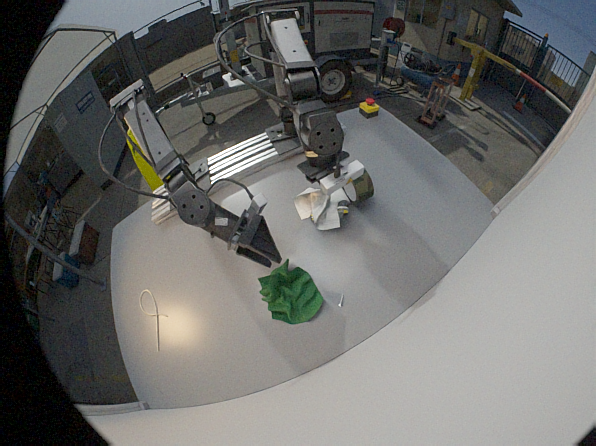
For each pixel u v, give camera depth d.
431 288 0.445
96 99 1.040
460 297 0.226
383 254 0.505
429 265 0.485
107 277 0.884
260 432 0.088
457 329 0.146
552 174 0.248
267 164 0.666
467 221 0.566
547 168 0.318
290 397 0.190
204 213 0.259
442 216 0.576
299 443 0.065
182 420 0.100
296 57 0.301
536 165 0.381
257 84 1.918
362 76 3.106
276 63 0.286
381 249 0.513
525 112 3.280
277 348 0.354
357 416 0.089
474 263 0.326
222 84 1.905
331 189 0.356
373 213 0.577
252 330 0.373
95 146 1.149
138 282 0.377
